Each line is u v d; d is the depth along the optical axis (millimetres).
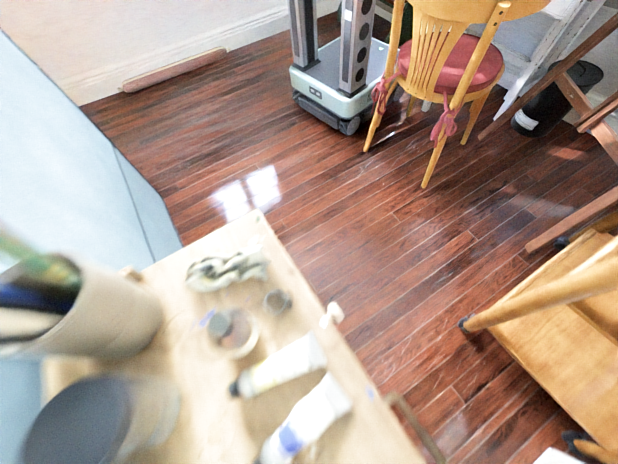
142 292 322
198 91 1915
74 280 238
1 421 264
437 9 833
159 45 1906
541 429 909
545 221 1277
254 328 311
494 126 1451
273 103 1804
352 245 1266
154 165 1583
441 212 1329
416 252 1233
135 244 759
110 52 1798
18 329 204
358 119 1552
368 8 1098
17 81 667
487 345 1032
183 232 1347
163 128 1740
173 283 375
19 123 565
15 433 269
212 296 363
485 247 1227
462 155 1501
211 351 330
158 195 1384
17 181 457
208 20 1954
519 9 780
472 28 1773
